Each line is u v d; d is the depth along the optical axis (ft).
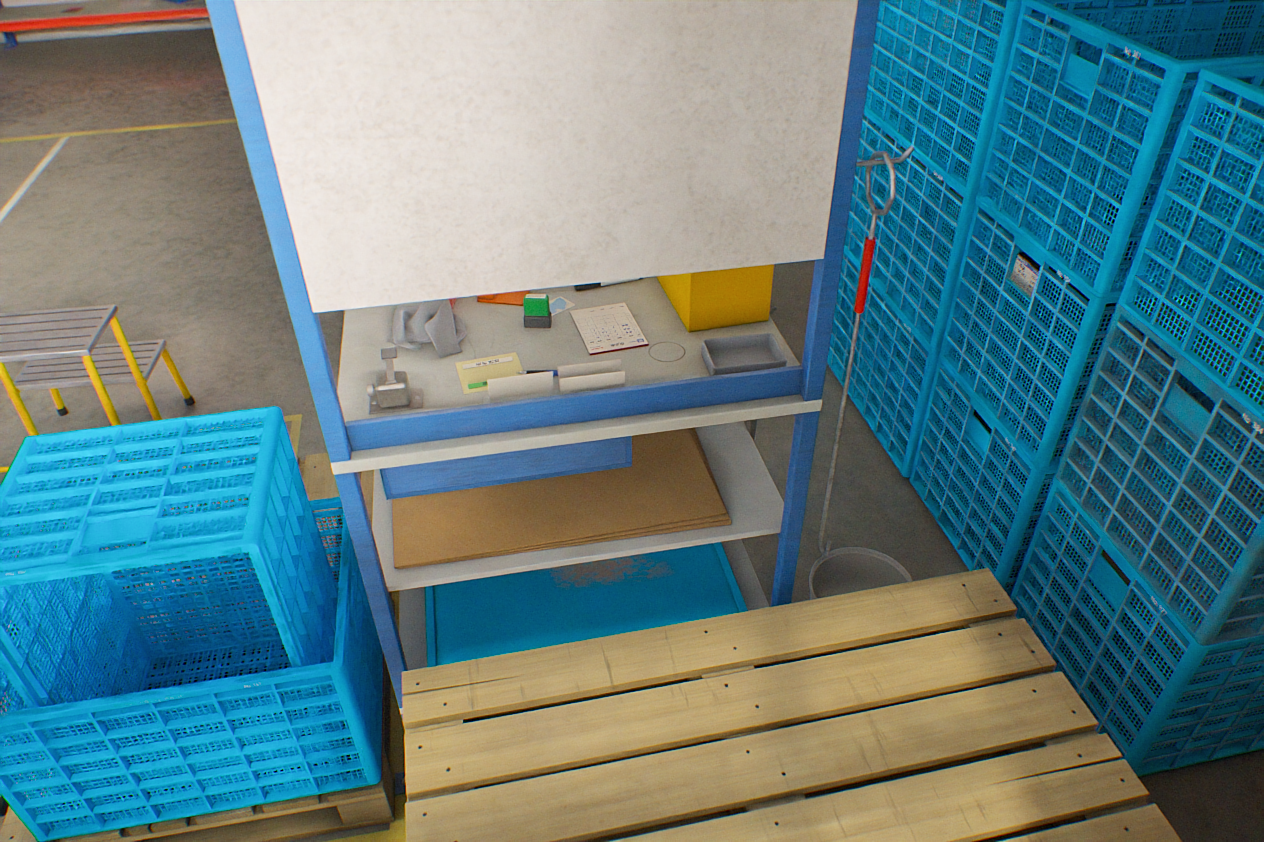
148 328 11.144
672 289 5.448
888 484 8.732
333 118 3.404
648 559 6.410
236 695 5.060
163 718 5.087
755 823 4.280
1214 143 4.832
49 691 5.099
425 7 3.236
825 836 4.225
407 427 4.401
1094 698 6.498
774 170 3.889
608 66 3.488
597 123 3.615
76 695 5.410
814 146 3.858
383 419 4.359
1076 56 5.686
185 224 13.480
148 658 6.516
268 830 5.982
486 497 5.591
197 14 20.627
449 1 3.239
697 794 4.400
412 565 5.159
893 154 8.108
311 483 8.182
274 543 4.947
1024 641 5.109
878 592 5.410
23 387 8.768
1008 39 6.277
